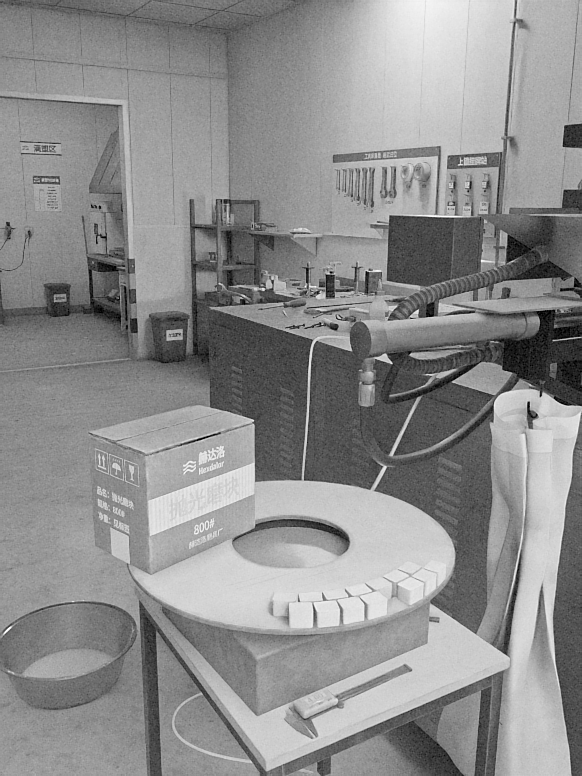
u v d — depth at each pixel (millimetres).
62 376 6411
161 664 2462
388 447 1939
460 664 1208
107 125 9713
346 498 1443
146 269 6972
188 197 7034
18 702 2270
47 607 2518
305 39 5793
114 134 9201
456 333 1193
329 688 1145
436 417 1760
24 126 9205
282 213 6405
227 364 2738
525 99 4032
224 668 1150
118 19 6376
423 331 1158
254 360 2545
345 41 5355
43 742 2104
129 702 2275
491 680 1222
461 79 4421
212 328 2817
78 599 2855
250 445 1262
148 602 1383
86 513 3634
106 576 3031
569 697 1506
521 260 1350
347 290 5528
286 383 2370
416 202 4865
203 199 7116
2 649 2327
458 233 2361
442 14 4493
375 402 1965
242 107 6805
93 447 1182
